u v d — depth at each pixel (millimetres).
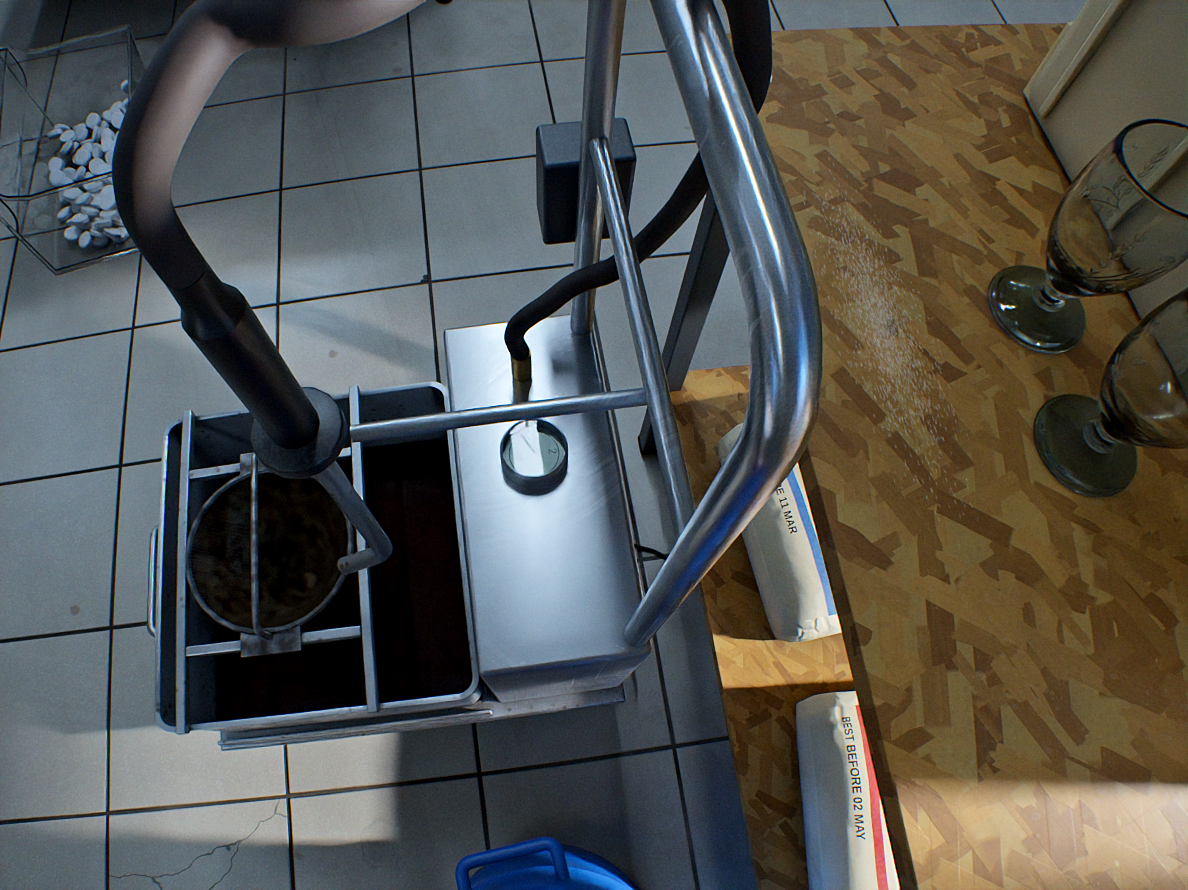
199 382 1277
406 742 1073
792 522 847
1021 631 397
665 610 500
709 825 1029
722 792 1044
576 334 763
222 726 755
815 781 776
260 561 890
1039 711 382
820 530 433
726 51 260
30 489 1213
